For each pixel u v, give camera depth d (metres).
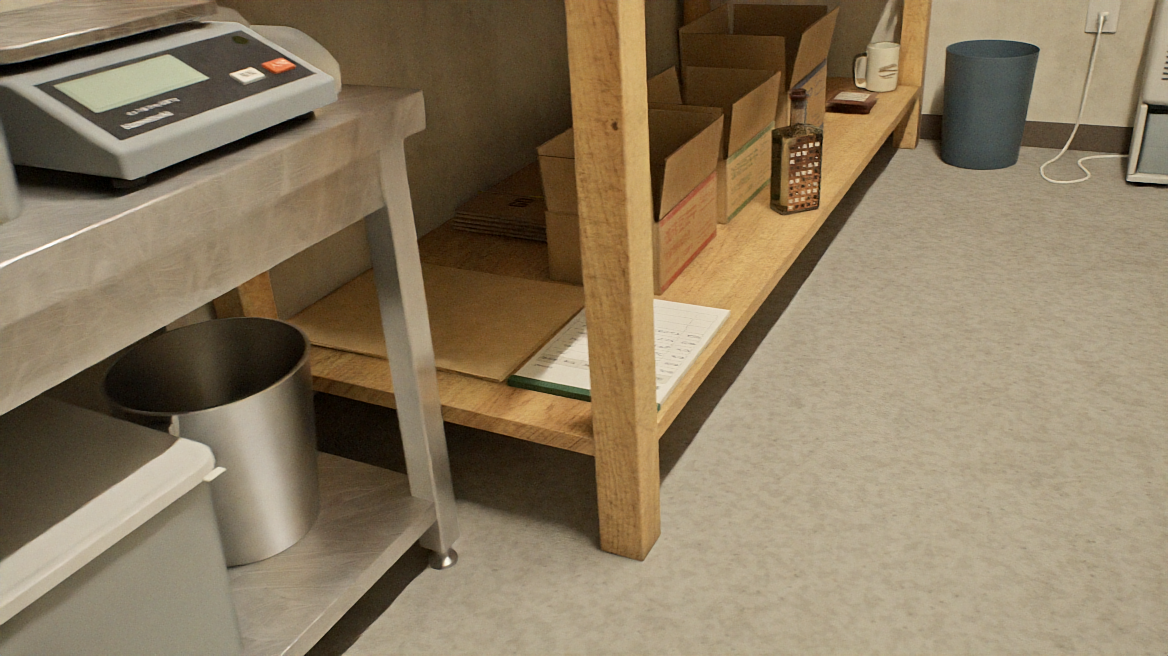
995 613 1.138
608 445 1.192
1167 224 2.112
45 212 0.737
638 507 1.213
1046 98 2.562
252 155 0.839
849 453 1.435
